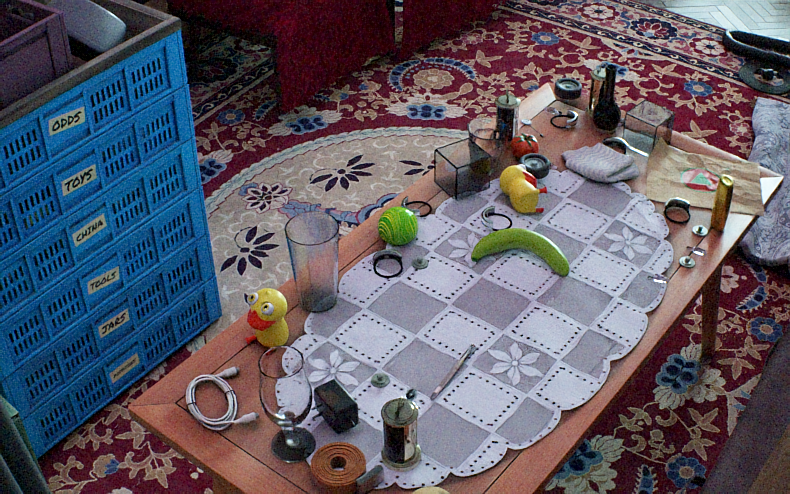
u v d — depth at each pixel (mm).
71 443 2162
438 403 1581
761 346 2376
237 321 1726
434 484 1460
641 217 1930
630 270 1813
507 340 1686
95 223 1998
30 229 1867
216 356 1663
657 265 1825
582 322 1719
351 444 1486
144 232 2134
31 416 2046
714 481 1619
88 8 1870
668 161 2076
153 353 2316
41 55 1761
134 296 2187
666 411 2228
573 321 1716
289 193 2851
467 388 1604
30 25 1841
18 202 1817
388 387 1607
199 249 2294
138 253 2144
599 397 1588
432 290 1778
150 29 1922
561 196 1983
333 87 3286
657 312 1734
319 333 1704
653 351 1682
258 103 3218
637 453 2139
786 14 3768
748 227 1926
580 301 1759
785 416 1713
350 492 1444
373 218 1937
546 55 3446
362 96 3241
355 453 1472
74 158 1883
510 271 1815
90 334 2117
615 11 3717
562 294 1769
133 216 2090
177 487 2078
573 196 1981
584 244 1871
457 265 1829
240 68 3394
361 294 1772
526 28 3599
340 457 1470
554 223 1919
